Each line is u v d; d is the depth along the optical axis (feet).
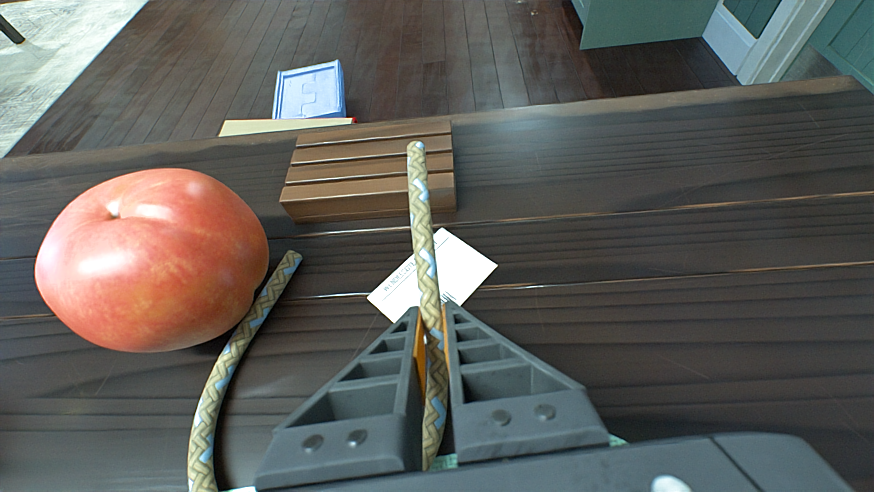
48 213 0.841
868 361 0.506
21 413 0.585
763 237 0.626
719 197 0.680
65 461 0.538
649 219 0.669
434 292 0.487
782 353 0.522
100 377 0.606
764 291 0.574
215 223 0.508
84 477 0.524
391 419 0.288
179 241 0.468
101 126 6.442
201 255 0.482
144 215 0.474
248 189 0.818
